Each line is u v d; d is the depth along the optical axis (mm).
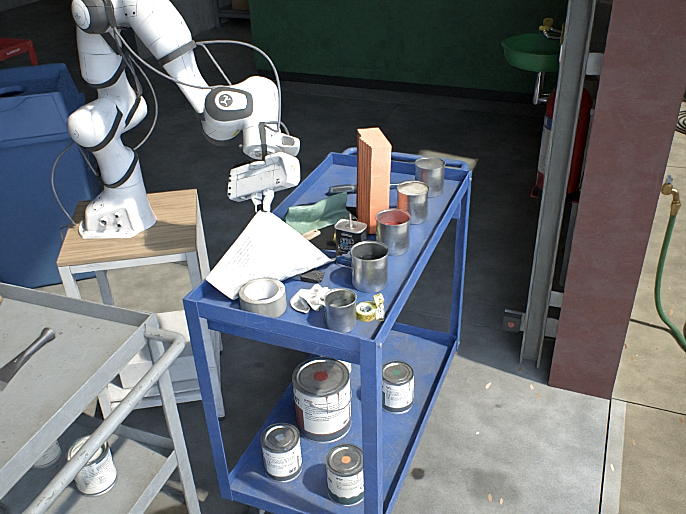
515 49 2550
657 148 1835
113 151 1862
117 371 1249
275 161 1534
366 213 1775
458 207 2022
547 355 2517
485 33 4608
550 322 2406
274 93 1594
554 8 4368
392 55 4938
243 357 2564
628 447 2135
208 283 1590
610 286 2095
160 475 1452
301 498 1848
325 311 1453
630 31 1715
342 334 1387
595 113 1849
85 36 1702
